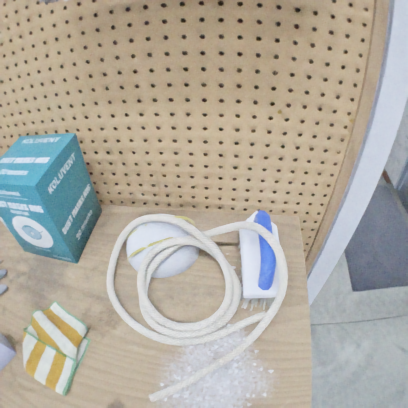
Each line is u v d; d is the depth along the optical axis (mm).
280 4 288
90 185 511
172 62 370
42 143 423
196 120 436
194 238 440
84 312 410
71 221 452
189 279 456
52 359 333
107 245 508
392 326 1111
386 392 861
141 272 418
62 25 325
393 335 1073
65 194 427
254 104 404
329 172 473
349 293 1292
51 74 388
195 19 320
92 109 436
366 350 1050
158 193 558
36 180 351
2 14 294
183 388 320
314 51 328
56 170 395
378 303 1223
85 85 403
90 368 342
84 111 439
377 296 1253
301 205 538
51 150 404
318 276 737
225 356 348
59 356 338
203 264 476
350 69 335
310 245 622
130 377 337
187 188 541
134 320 394
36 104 431
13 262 474
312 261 654
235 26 322
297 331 380
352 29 290
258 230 391
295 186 506
